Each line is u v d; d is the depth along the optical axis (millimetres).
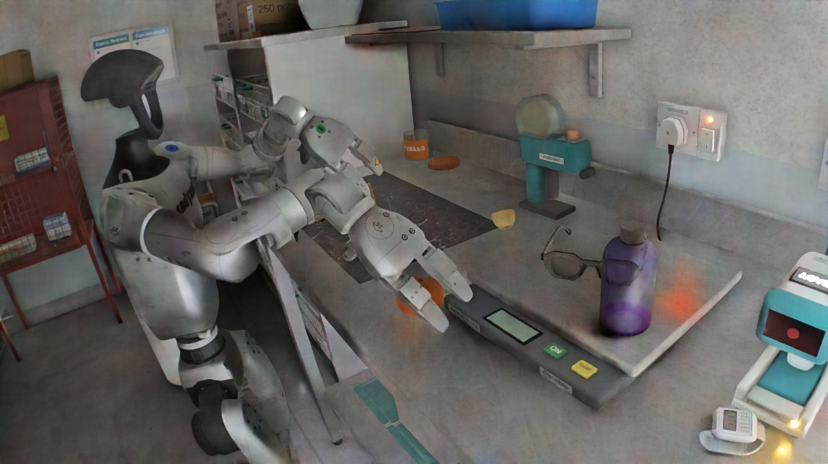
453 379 548
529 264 708
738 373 529
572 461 433
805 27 615
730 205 783
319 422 1541
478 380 546
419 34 913
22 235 1775
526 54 1066
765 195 746
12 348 1550
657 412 486
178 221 513
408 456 1155
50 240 1771
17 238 1754
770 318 394
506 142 1181
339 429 1439
